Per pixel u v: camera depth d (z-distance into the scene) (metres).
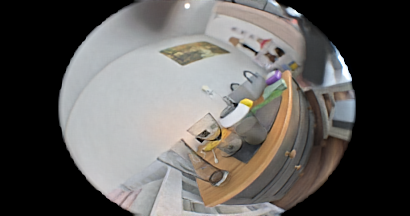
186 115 0.588
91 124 0.271
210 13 0.591
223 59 0.942
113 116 0.418
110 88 0.468
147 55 0.711
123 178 0.205
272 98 0.303
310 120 0.269
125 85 0.531
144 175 0.251
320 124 0.269
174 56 0.774
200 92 0.678
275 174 0.110
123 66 0.580
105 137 0.320
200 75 0.743
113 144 0.335
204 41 1.097
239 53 1.171
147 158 0.400
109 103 0.432
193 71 0.744
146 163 0.379
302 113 0.230
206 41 1.112
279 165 0.123
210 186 0.110
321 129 0.231
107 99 0.431
